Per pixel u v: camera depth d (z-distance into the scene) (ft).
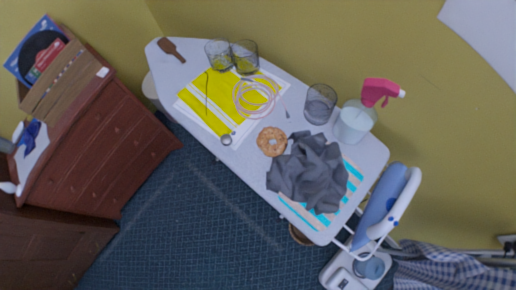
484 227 1.368
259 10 1.830
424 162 1.724
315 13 1.425
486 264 1.042
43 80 1.930
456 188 1.509
